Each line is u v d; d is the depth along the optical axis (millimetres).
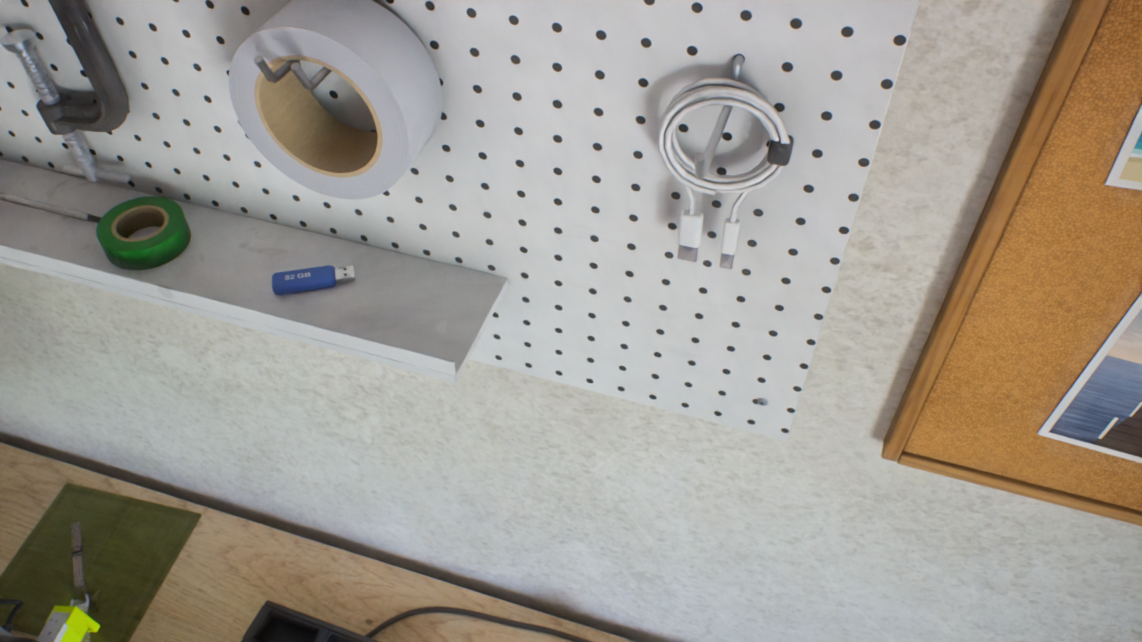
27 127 751
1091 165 498
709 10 494
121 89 660
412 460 983
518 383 826
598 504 927
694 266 627
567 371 752
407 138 547
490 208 649
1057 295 563
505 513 1000
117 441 1189
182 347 969
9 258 710
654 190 592
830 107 511
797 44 492
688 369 703
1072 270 547
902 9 461
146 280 695
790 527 849
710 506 866
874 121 509
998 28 477
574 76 550
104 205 752
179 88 663
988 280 571
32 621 1096
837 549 850
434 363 629
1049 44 474
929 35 491
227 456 1118
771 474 802
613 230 627
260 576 1133
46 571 1138
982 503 741
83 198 758
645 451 837
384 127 547
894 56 479
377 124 547
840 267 619
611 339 707
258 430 1046
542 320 717
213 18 607
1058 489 682
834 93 505
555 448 880
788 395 688
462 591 1119
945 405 658
